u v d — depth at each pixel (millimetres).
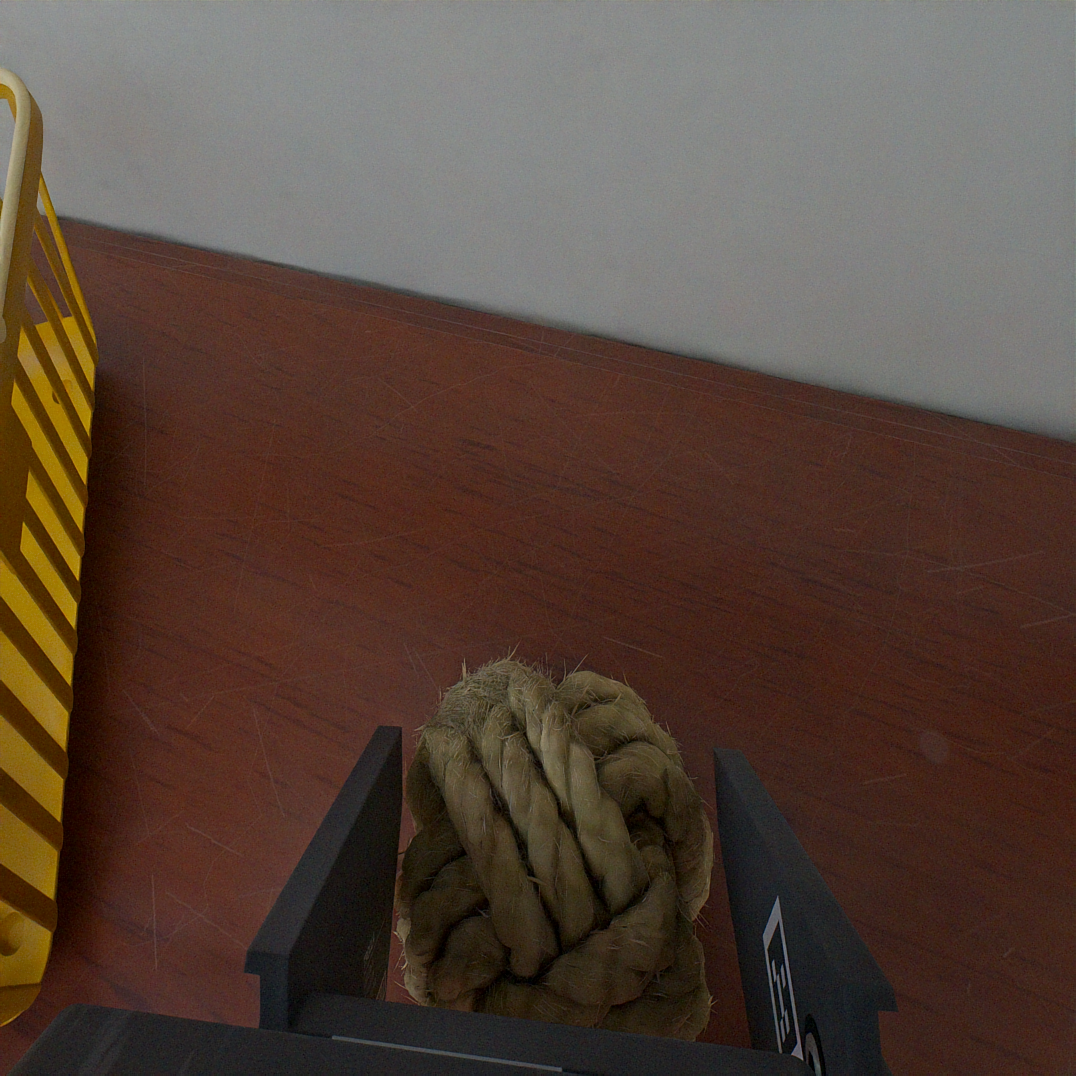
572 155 220
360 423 253
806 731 193
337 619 227
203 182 288
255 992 191
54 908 195
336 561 235
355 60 226
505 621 218
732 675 201
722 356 250
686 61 190
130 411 273
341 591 231
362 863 133
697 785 192
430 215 256
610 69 199
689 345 252
